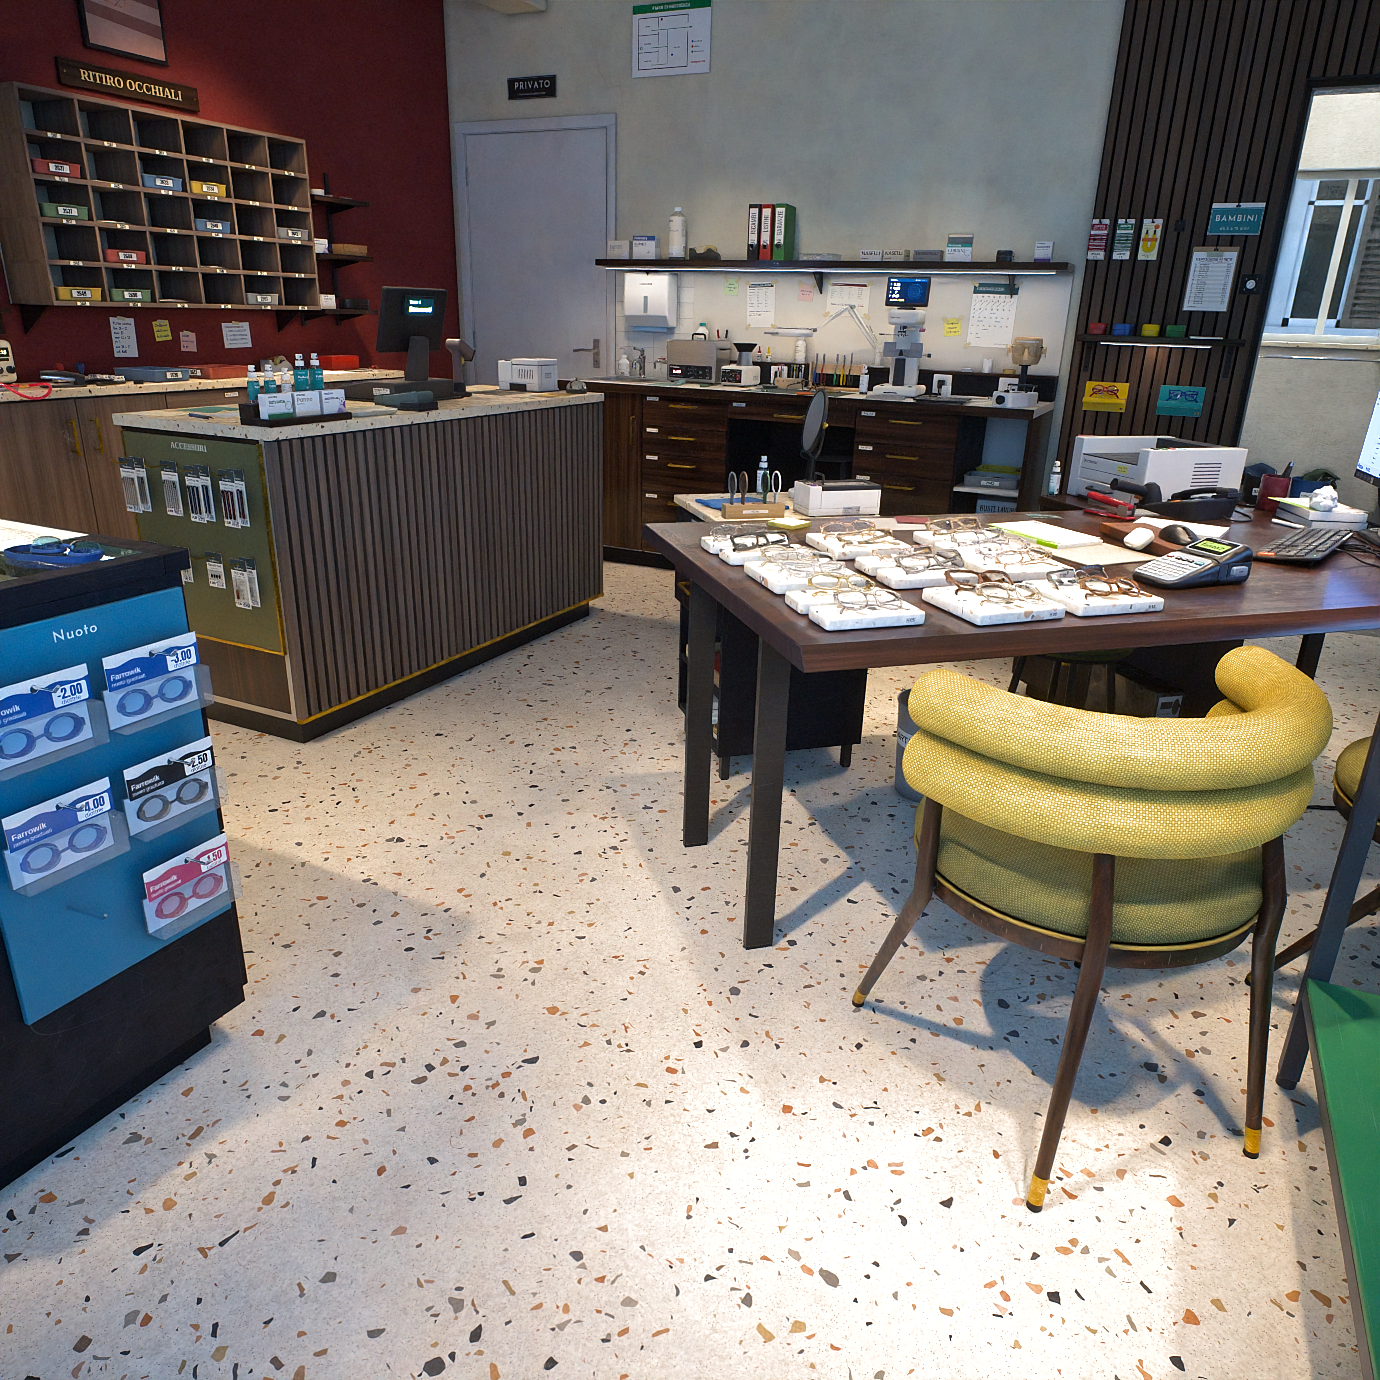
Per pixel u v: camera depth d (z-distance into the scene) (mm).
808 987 2023
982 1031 1912
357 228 5132
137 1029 1631
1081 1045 1454
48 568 1690
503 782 2854
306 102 4728
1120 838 1360
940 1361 1305
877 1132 1668
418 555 3312
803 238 4938
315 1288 1377
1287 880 2466
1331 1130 1401
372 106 5078
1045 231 4477
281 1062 1783
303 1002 1937
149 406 3940
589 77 5154
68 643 1399
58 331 3913
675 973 2054
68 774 1434
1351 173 6632
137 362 4221
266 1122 1653
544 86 5265
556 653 3929
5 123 3466
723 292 5183
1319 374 6925
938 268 4511
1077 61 4234
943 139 4541
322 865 2408
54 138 3551
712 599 2322
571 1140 1634
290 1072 1761
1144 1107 1738
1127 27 4101
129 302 3885
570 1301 1370
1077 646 1753
